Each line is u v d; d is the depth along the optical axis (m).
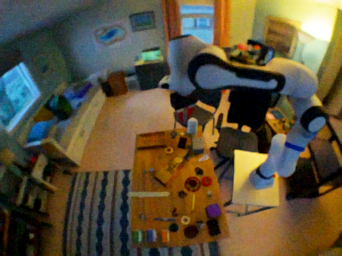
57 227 1.062
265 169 0.621
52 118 1.791
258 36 2.182
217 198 0.743
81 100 2.181
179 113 0.496
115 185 1.569
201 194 0.774
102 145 2.066
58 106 1.534
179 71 0.350
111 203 1.397
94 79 2.556
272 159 0.594
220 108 2.470
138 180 0.870
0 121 0.779
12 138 1.019
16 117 1.157
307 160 1.292
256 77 0.235
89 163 1.826
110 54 2.556
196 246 1.027
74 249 0.902
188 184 0.829
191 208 0.718
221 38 2.462
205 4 1.874
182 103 0.456
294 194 1.036
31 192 1.053
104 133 2.260
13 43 0.715
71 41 1.999
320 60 0.949
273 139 0.587
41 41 1.387
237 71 0.236
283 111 2.118
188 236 0.592
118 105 2.841
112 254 0.951
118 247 1.020
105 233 1.124
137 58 2.710
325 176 0.694
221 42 2.546
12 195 0.664
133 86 3.108
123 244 1.051
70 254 0.836
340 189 0.913
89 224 1.179
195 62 0.250
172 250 1.015
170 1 1.728
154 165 0.946
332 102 1.609
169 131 1.162
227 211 1.099
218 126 1.228
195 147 0.945
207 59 0.235
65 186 1.532
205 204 0.726
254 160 0.871
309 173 1.158
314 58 1.047
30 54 1.207
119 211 1.330
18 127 1.161
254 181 0.736
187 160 0.954
